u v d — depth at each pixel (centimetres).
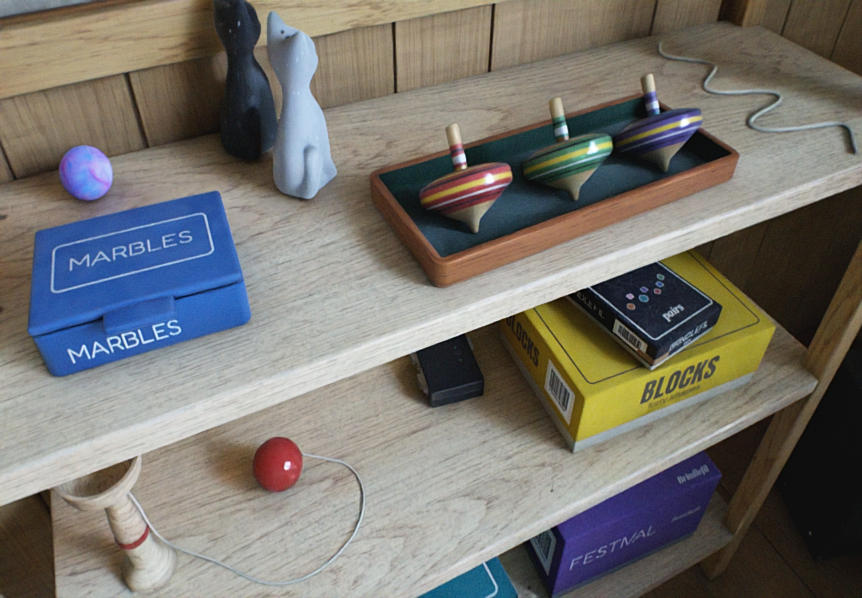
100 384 35.3
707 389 71.4
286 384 36.4
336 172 50.0
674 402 70.1
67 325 33.8
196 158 51.9
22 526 69.5
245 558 59.8
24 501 67.8
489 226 44.9
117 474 51.6
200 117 53.7
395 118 57.0
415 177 48.5
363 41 56.4
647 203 46.1
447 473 66.2
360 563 59.5
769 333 69.7
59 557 59.5
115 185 49.1
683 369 66.6
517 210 46.3
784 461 86.3
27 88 45.6
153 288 35.3
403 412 71.7
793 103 59.6
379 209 46.4
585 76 63.1
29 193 48.3
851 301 68.8
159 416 33.8
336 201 47.9
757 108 58.7
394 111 57.9
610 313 66.6
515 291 41.1
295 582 58.2
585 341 67.7
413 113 57.6
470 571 80.0
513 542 62.1
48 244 38.0
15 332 38.0
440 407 72.2
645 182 48.9
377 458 67.4
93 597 56.9
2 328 38.2
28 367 36.1
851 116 58.0
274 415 71.3
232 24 45.5
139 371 36.0
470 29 60.4
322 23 52.7
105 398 34.6
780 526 111.3
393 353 39.0
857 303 68.2
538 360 70.2
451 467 66.7
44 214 46.4
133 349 36.3
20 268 42.1
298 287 41.0
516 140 51.4
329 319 39.0
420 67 60.3
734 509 94.7
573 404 64.9
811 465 106.3
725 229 47.9
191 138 54.4
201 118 53.8
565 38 65.9
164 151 52.6
